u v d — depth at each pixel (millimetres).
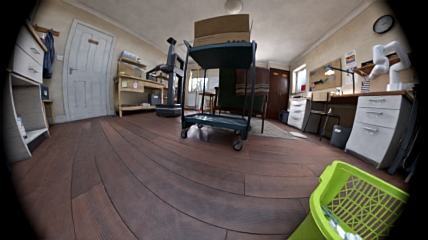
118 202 111
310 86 1286
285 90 2377
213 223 135
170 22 1117
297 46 1182
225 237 98
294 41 1086
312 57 1031
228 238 95
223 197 222
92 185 100
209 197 221
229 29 411
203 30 458
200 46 488
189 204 187
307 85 1404
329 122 794
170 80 1344
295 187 207
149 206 146
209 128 1047
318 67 927
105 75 917
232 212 167
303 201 137
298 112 1309
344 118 489
